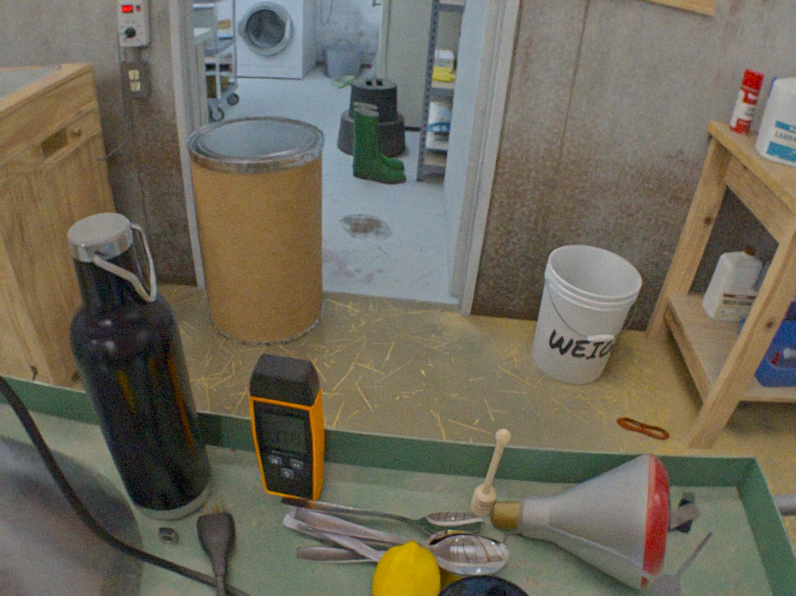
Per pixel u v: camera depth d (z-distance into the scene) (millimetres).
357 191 2934
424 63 3479
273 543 482
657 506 409
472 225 1961
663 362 1973
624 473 449
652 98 1614
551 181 1804
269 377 433
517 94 1653
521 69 1608
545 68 1600
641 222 1856
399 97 3619
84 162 1583
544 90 1638
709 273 1943
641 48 1531
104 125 1790
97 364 372
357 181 3036
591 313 1672
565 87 1626
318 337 1967
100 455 537
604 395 1817
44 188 1395
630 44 1528
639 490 422
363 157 2990
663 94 1602
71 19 1575
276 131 1746
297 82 4643
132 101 1738
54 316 1513
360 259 2397
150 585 430
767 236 1833
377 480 550
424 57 3456
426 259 2433
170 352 405
